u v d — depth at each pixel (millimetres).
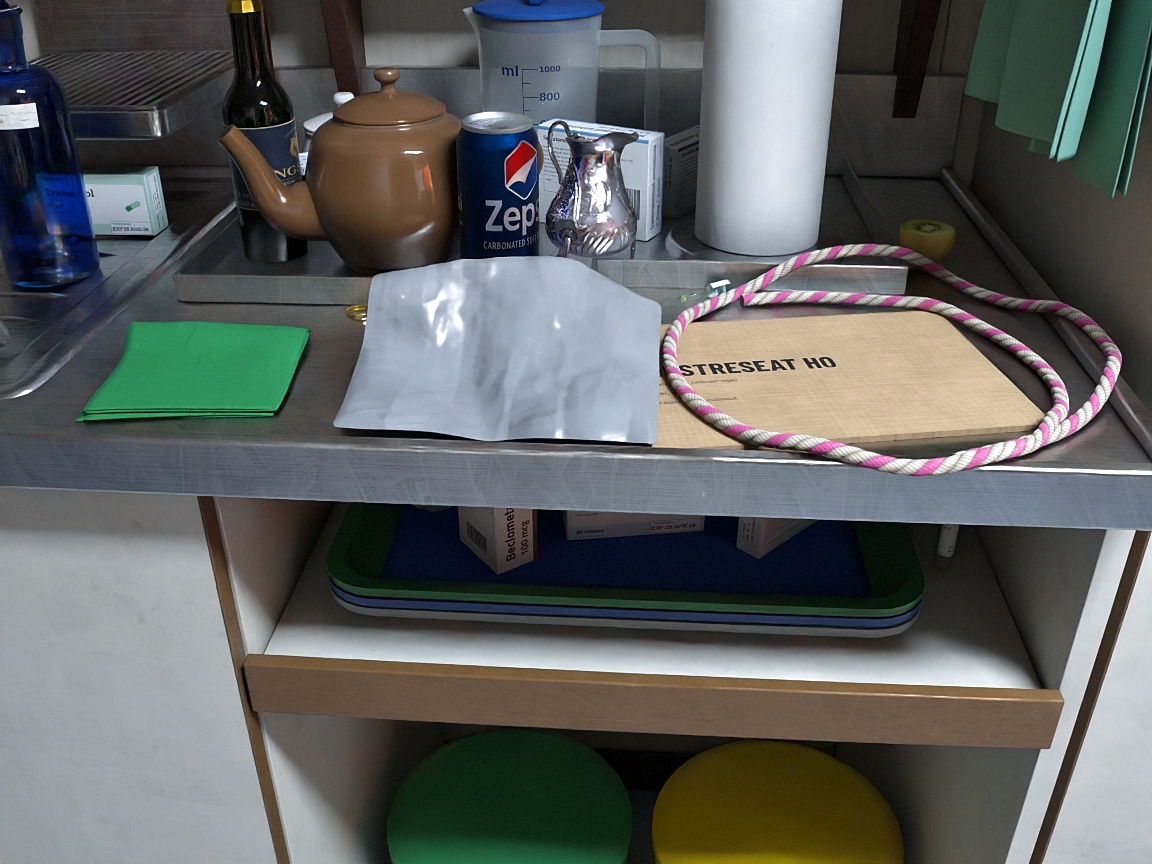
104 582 690
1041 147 713
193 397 655
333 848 960
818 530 850
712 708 706
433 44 1062
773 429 620
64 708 751
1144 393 685
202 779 776
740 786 1067
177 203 1023
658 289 815
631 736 1503
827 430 619
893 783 1141
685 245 863
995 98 754
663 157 895
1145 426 606
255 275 786
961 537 878
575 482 592
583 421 611
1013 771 778
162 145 1108
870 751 1260
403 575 803
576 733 1508
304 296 790
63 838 823
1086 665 689
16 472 618
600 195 789
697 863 997
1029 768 746
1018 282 826
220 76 964
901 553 789
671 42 1044
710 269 806
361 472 599
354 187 785
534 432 611
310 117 1083
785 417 633
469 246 798
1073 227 810
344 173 786
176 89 903
